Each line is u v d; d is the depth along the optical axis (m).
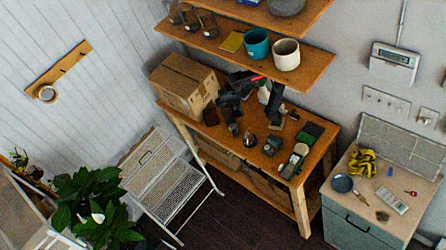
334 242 2.268
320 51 1.559
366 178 1.742
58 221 1.710
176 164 2.796
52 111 1.968
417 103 1.433
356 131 1.870
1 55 1.656
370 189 1.705
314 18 1.248
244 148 1.991
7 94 1.750
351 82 1.609
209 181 2.973
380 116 1.649
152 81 2.177
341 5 1.326
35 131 1.942
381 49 1.320
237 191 2.849
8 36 1.647
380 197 1.657
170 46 2.424
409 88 1.403
